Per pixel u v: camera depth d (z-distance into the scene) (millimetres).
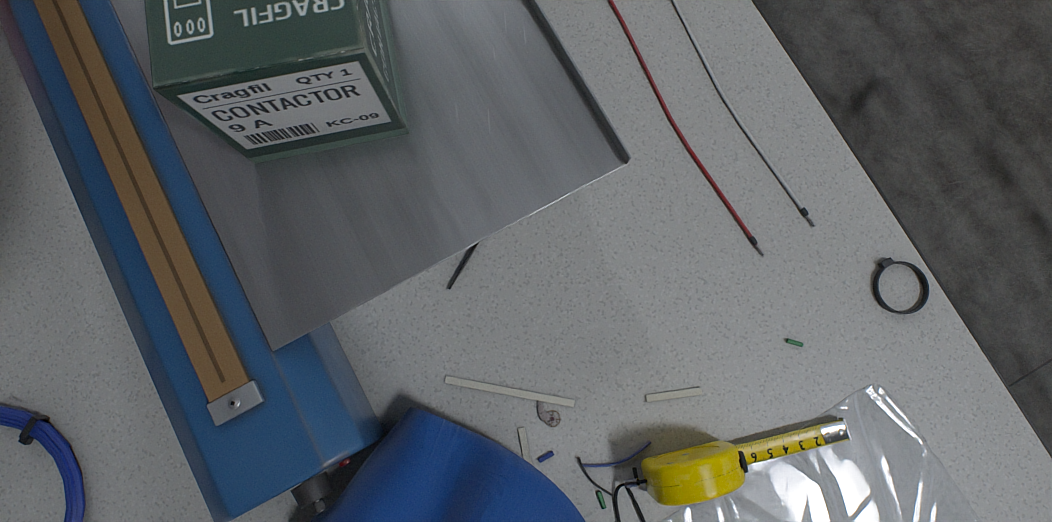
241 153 315
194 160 333
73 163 336
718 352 392
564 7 433
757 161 414
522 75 342
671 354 391
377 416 384
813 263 402
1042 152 1373
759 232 405
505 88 341
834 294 399
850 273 401
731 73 425
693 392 386
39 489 374
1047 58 1413
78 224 403
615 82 423
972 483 379
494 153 334
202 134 335
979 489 378
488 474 349
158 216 325
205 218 329
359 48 242
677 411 385
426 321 394
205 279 323
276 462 308
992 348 1296
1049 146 1375
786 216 407
